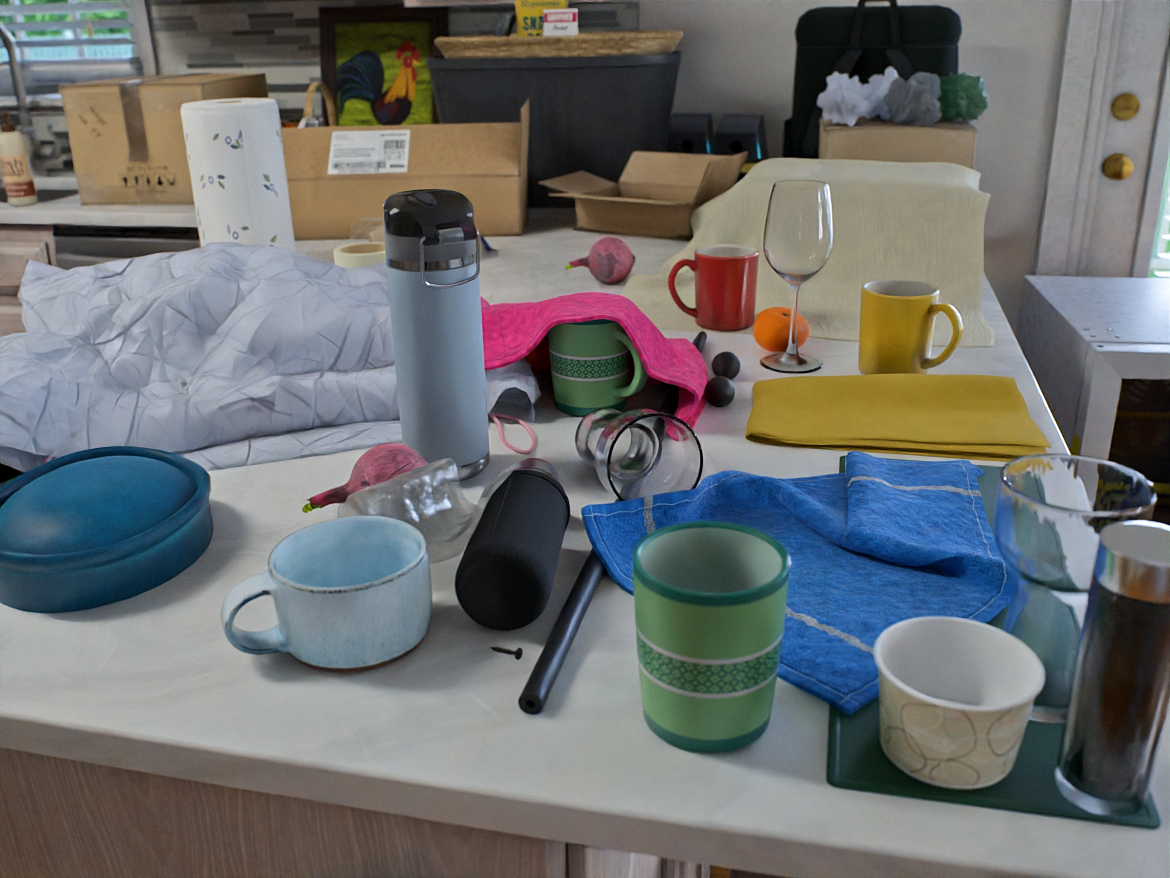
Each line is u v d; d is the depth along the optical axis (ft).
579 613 2.407
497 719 2.115
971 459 3.265
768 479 2.956
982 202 4.922
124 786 2.210
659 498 2.785
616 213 6.573
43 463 3.193
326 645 2.232
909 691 1.840
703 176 6.206
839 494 3.009
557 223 7.015
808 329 4.292
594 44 6.946
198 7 9.227
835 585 2.538
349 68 8.989
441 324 2.966
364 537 2.503
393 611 2.248
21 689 2.235
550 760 1.996
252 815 2.149
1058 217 8.182
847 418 3.544
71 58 9.534
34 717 2.146
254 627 2.451
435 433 3.087
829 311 4.864
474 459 3.161
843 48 7.466
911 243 5.004
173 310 3.642
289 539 2.400
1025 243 8.366
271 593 2.248
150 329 3.636
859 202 5.086
